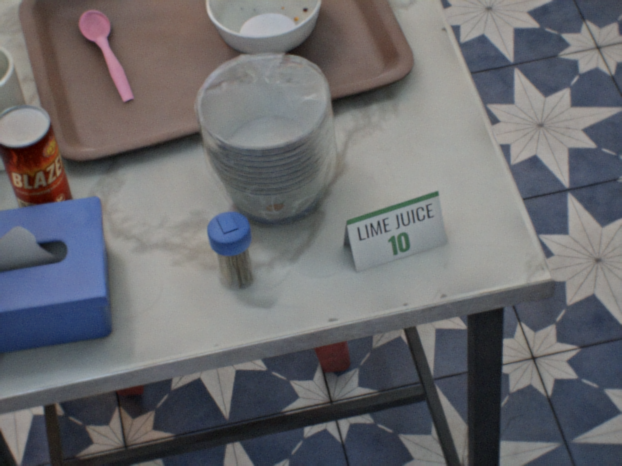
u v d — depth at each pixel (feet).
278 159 4.545
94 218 4.615
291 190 4.663
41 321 4.497
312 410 6.682
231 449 7.163
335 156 4.726
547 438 7.064
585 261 7.714
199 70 5.319
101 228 4.595
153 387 7.427
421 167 4.953
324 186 4.752
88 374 4.526
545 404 7.184
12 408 4.547
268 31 5.370
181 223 4.880
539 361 7.344
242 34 5.129
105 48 5.372
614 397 7.179
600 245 7.773
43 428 7.323
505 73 8.626
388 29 5.292
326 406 6.690
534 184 8.073
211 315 4.632
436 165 4.953
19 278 4.486
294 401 7.308
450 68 5.237
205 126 4.563
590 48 8.703
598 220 7.880
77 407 7.386
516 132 8.326
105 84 5.311
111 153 5.008
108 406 7.376
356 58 5.295
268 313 4.619
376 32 5.339
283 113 4.511
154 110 5.209
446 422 6.588
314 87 4.705
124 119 5.193
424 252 4.724
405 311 4.585
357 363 7.422
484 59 8.712
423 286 4.638
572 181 8.066
